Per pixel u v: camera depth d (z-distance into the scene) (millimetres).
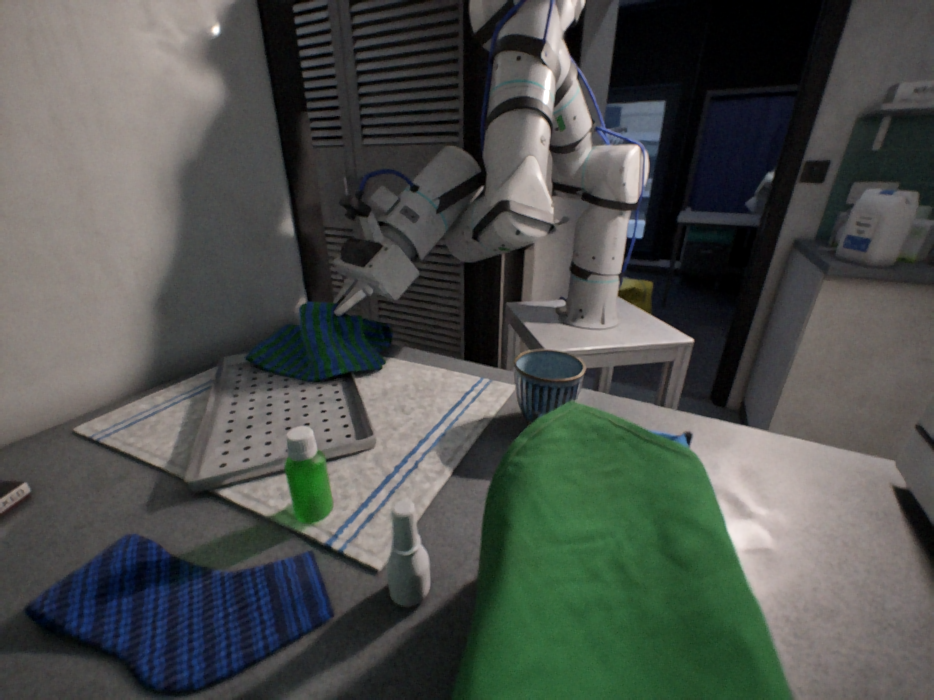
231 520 364
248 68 631
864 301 1346
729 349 2129
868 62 1542
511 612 156
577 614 162
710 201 3950
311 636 274
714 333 3247
